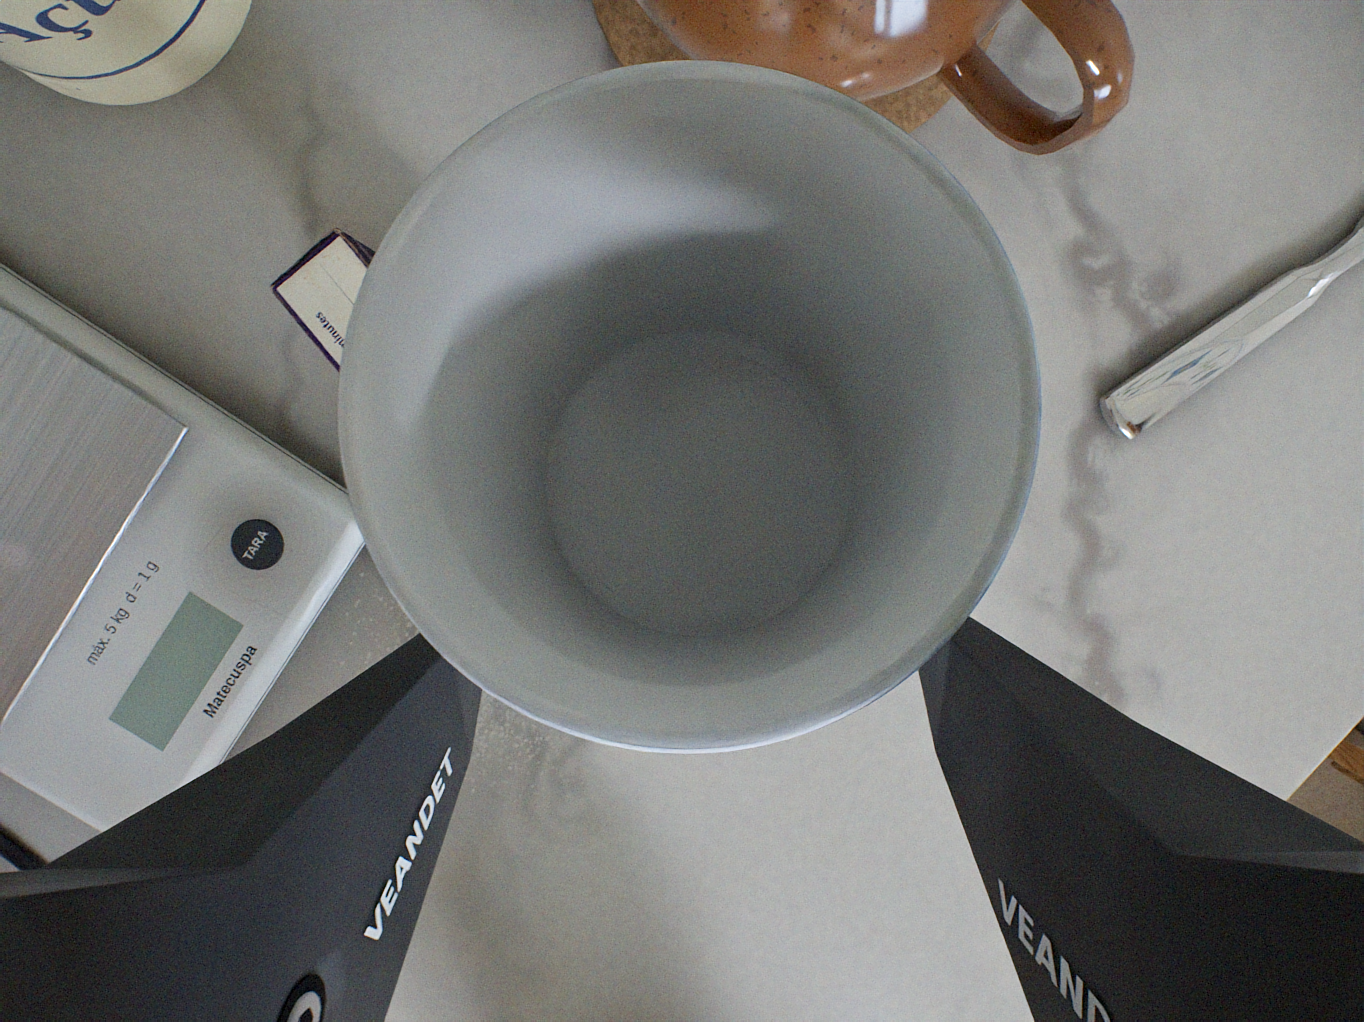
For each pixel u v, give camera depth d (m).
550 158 0.110
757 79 0.103
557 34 0.310
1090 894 0.083
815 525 0.171
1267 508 0.341
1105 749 0.085
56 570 0.304
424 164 0.314
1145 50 0.317
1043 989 0.093
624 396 0.175
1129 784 0.079
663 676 0.116
